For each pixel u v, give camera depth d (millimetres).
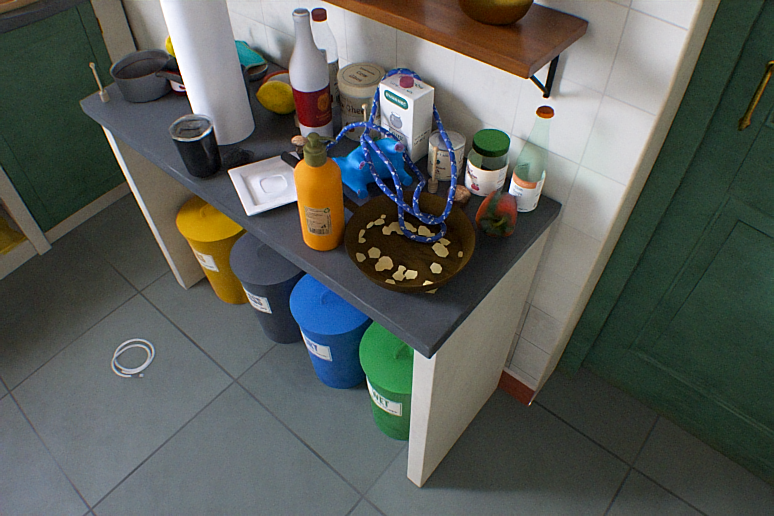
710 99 883
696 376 1391
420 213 982
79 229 2101
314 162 823
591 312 1418
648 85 792
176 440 1535
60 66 1697
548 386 1656
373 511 1411
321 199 856
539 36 750
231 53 1041
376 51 1133
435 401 1056
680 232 1160
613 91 837
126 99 1279
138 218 2141
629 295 1374
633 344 1481
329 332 1352
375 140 1076
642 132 847
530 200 981
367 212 985
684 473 1467
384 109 1079
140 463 1485
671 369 1445
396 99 1034
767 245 1031
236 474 1473
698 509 1395
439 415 1157
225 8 983
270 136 1185
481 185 1014
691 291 1239
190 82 1052
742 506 1393
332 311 1377
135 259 1996
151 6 1665
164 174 1573
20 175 1767
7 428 1532
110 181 2100
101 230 2097
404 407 1333
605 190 963
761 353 1193
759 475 1427
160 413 1589
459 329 921
